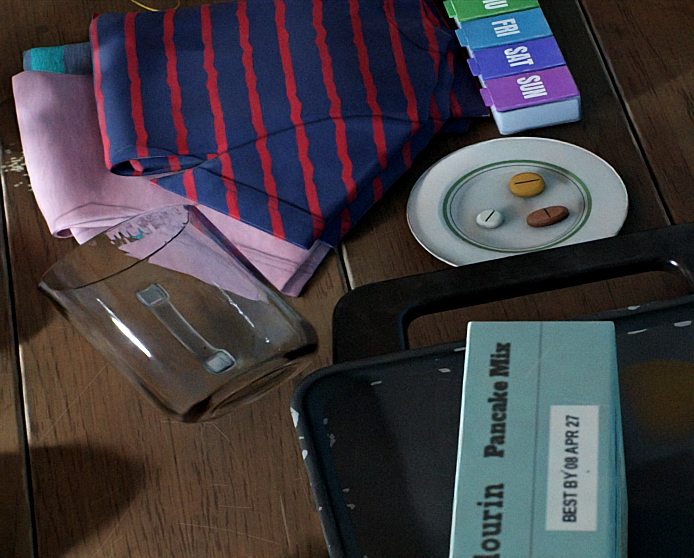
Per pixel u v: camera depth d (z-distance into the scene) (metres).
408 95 0.863
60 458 0.773
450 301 0.749
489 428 0.512
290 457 0.763
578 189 0.837
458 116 0.870
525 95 0.855
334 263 0.830
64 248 0.849
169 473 0.763
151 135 0.843
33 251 0.850
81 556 0.741
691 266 0.745
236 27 0.890
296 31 0.885
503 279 0.750
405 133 0.852
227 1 0.950
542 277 0.749
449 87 0.880
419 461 0.704
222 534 0.742
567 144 0.853
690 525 0.676
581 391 0.517
